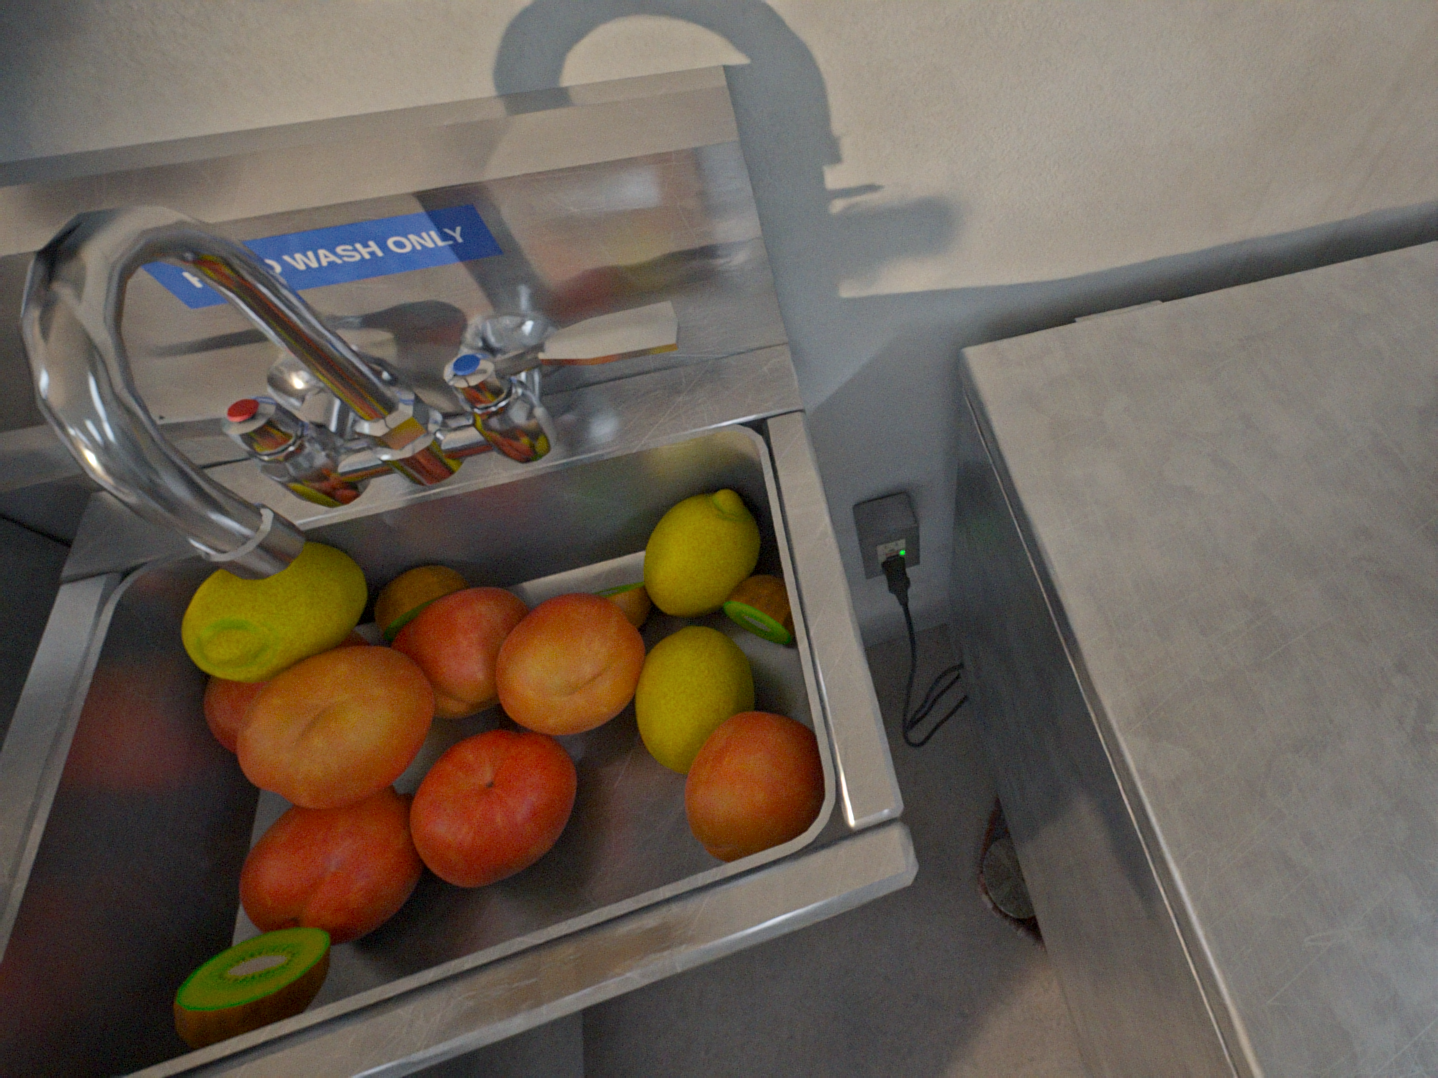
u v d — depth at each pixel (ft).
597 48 1.257
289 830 1.320
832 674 1.353
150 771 1.364
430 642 1.509
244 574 0.927
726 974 3.336
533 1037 3.190
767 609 1.672
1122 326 1.976
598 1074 3.131
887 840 1.208
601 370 1.673
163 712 1.416
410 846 1.403
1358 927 1.240
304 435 1.276
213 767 1.493
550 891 1.505
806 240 1.726
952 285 2.005
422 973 1.089
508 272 1.398
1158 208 2.017
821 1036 3.228
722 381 1.714
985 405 1.816
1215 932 1.228
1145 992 1.623
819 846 1.214
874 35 1.388
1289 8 1.631
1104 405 1.827
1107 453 1.749
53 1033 1.120
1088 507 1.666
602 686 1.476
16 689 1.561
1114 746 1.419
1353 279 2.111
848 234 1.751
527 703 1.427
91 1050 1.163
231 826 1.501
